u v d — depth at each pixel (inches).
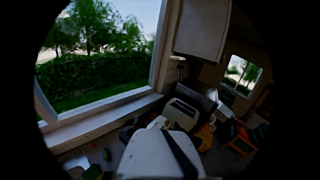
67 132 7.22
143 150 2.47
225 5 5.25
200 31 11.76
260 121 27.75
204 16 9.52
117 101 16.82
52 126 5.57
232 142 29.56
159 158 2.02
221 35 9.02
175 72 26.28
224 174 18.51
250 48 32.11
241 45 38.77
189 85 23.29
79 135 8.06
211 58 12.34
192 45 14.40
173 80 28.29
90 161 7.77
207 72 78.88
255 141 17.20
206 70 79.14
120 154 11.35
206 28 10.55
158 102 27.79
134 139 3.33
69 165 4.75
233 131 34.46
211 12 8.06
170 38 16.72
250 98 43.09
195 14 10.58
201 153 12.85
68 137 6.65
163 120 16.68
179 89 23.60
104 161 8.98
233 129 36.13
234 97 56.06
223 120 30.15
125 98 18.40
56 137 5.21
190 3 9.78
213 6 7.02
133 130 5.20
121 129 16.91
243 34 27.55
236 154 28.16
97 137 12.84
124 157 2.01
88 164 7.02
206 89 23.34
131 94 19.85
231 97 58.54
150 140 3.28
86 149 9.43
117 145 12.94
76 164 5.76
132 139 3.33
